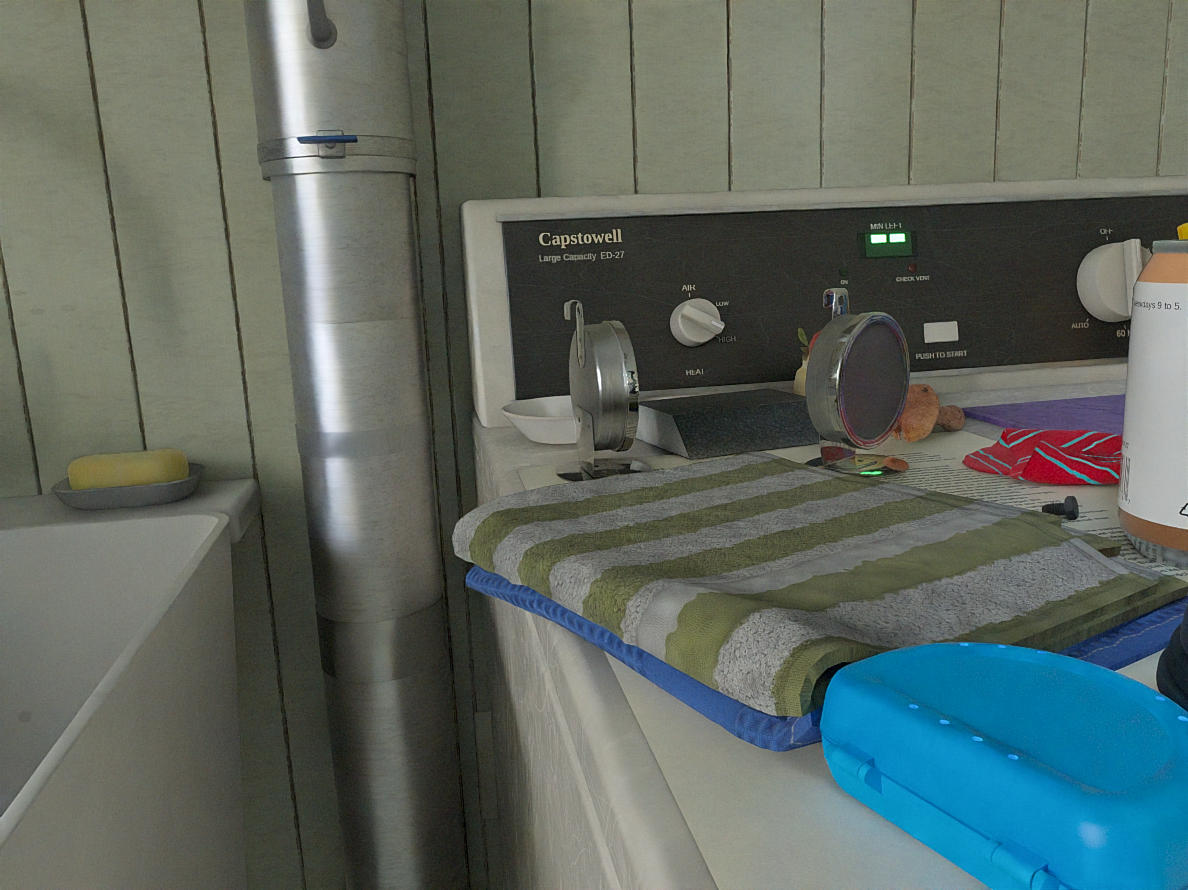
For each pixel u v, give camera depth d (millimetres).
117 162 764
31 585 698
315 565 731
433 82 796
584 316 719
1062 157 910
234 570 844
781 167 863
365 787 750
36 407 789
